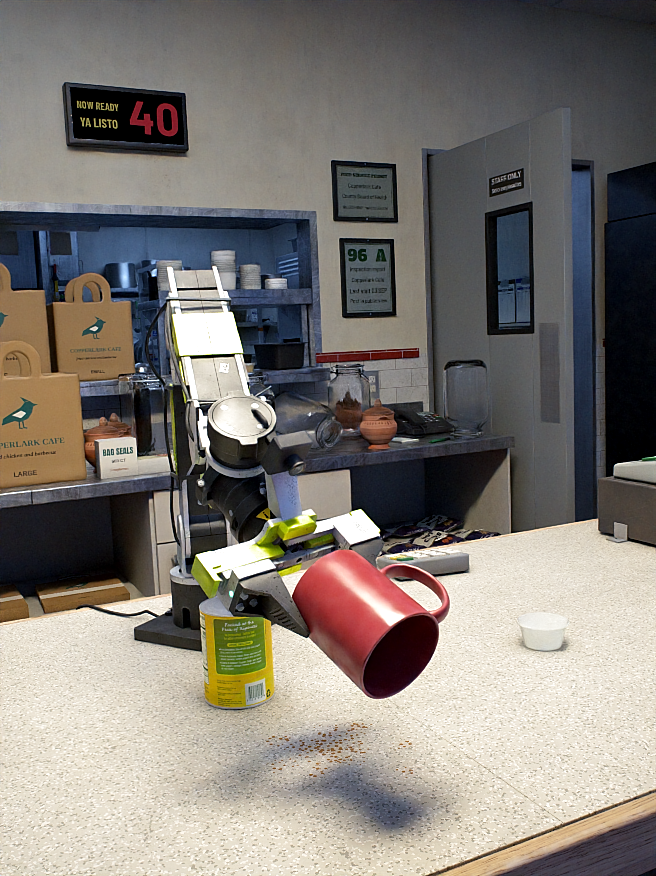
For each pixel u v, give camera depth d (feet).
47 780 2.477
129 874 2.019
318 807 2.273
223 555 2.366
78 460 8.115
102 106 9.480
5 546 9.436
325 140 10.910
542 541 5.021
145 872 2.024
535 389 10.083
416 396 11.848
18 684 3.201
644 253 12.326
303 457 2.472
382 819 2.203
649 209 12.175
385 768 2.463
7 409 7.797
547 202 9.618
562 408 9.697
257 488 2.550
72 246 24.962
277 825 2.197
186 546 3.503
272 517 2.479
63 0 9.364
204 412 2.928
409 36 11.333
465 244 11.059
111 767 2.537
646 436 12.596
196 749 2.627
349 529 2.563
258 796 2.341
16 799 2.379
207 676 2.938
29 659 3.456
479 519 10.792
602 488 5.075
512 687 2.984
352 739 2.649
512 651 3.319
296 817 2.230
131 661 3.386
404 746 2.590
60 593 8.717
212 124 10.229
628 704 2.811
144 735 2.737
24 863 2.080
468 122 11.862
